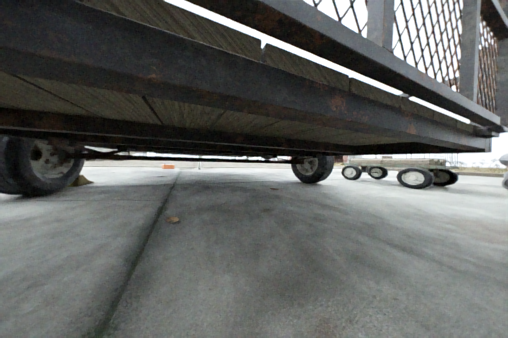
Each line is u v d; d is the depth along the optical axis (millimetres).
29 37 103
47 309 206
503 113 514
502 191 1393
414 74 233
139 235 408
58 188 843
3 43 99
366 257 343
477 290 261
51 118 423
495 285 273
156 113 399
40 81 241
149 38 131
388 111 287
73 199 720
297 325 196
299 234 442
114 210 591
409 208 746
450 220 597
